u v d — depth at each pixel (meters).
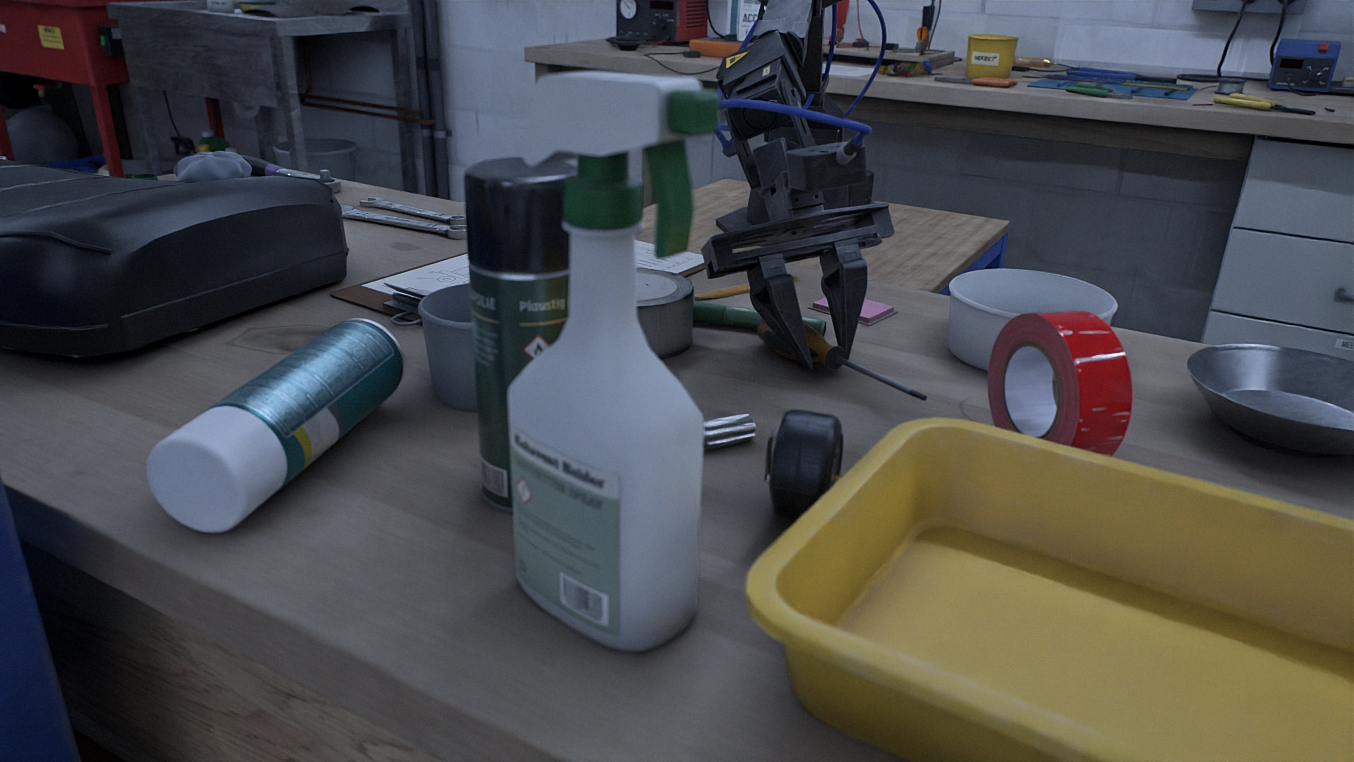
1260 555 0.508
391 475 0.628
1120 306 2.588
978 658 0.477
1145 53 2.366
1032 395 0.680
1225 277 1.916
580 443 0.441
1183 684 0.465
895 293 0.990
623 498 0.440
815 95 1.225
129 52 3.424
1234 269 1.904
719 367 0.803
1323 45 2.030
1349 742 0.434
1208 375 0.753
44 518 0.592
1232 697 0.458
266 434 0.566
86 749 1.288
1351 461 0.684
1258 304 1.904
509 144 3.429
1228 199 2.381
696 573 0.489
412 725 0.466
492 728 0.434
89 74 3.527
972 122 2.102
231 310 0.841
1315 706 0.454
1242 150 1.872
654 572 0.459
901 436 0.564
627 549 0.450
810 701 0.434
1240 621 0.510
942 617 0.505
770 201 0.789
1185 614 0.514
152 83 3.419
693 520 0.468
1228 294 1.924
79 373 0.756
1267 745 0.431
